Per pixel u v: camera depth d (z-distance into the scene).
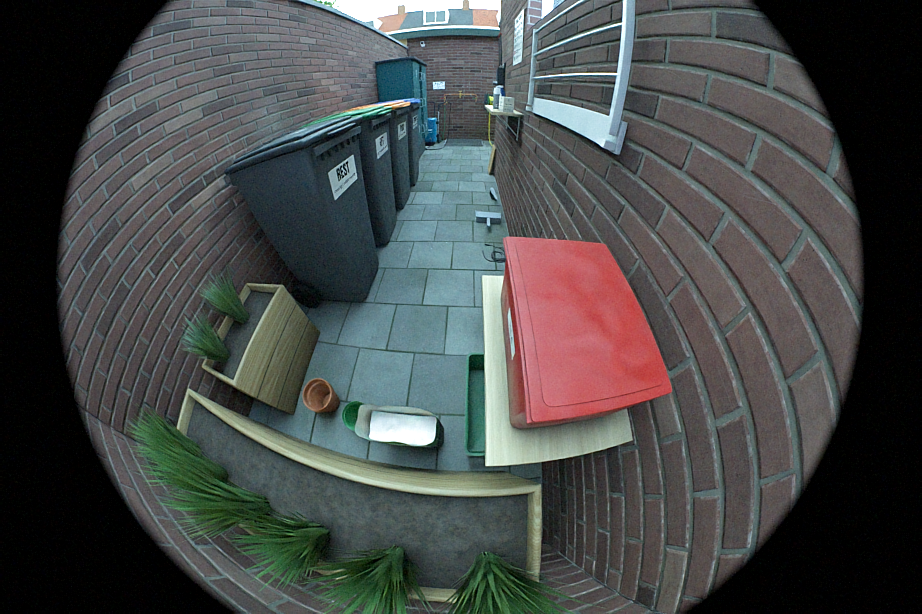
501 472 0.624
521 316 0.303
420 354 1.078
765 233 0.090
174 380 0.337
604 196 0.470
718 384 0.146
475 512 0.322
